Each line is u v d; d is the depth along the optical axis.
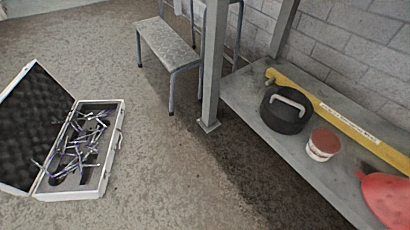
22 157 0.688
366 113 0.754
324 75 0.923
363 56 0.776
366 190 0.554
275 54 0.952
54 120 0.831
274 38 0.921
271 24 1.046
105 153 0.787
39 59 1.267
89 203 0.723
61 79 1.152
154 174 0.798
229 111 1.022
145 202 0.729
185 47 0.924
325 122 0.721
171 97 0.918
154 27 1.040
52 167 0.746
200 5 1.470
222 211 0.715
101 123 0.873
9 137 0.669
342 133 0.692
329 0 0.794
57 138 0.819
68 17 1.641
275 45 0.932
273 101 0.670
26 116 0.733
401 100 0.740
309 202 0.741
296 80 0.870
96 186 0.704
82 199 0.731
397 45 0.692
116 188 0.759
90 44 1.394
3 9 1.598
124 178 0.785
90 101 0.966
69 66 1.230
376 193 0.534
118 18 1.656
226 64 1.278
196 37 1.485
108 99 1.058
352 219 0.542
